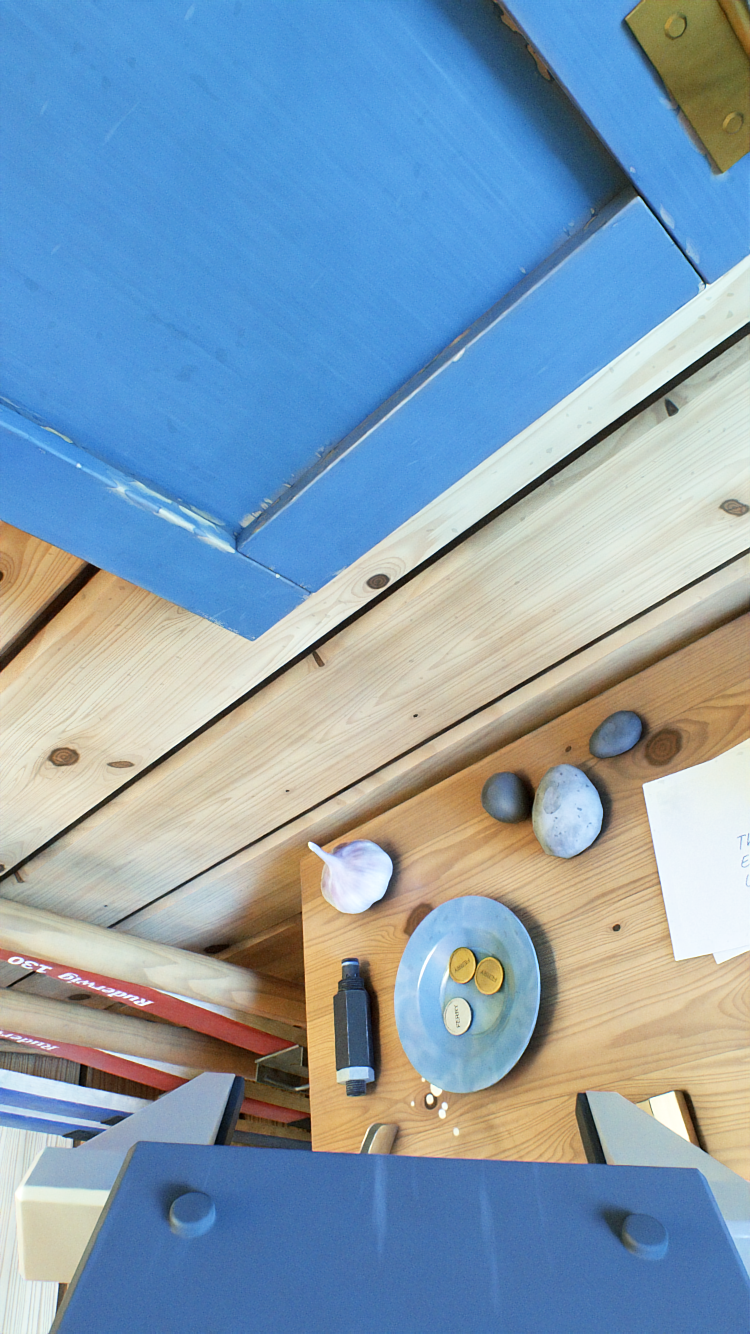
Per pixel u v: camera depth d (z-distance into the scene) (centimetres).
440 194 23.2
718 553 49.5
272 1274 10.7
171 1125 16.0
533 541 47.1
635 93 20.9
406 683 56.8
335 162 22.2
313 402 28.2
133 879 77.2
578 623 53.5
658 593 51.9
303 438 29.4
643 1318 10.3
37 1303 102.7
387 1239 11.3
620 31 19.8
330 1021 63.1
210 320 25.5
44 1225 13.9
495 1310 10.3
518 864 56.4
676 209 23.4
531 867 55.5
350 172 22.5
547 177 23.1
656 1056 45.2
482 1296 10.5
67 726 56.6
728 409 41.0
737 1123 41.2
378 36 20.0
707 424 41.7
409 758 65.6
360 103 21.2
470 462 30.0
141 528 30.9
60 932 66.2
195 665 52.8
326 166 22.3
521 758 59.6
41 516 29.9
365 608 52.0
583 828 51.7
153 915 84.2
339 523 31.7
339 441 29.7
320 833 73.2
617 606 52.5
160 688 54.3
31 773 60.8
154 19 19.3
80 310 24.8
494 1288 10.6
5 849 69.8
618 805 52.7
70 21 19.2
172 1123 16.1
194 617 49.2
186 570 32.8
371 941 63.2
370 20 19.8
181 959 72.9
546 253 24.9
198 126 21.2
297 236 23.7
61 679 52.5
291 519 31.3
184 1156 12.6
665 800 50.3
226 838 72.4
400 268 24.8
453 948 56.5
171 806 67.0
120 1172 12.3
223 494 31.0
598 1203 12.1
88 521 30.3
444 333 26.7
